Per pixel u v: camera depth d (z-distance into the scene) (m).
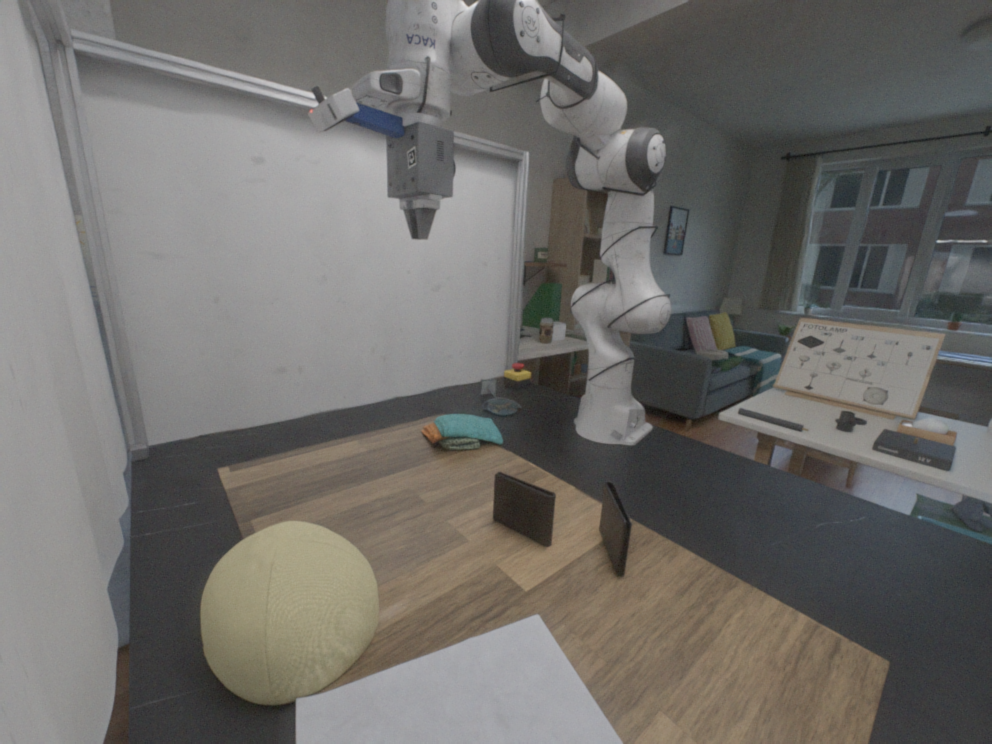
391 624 0.500
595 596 0.555
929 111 3.410
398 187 0.599
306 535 0.480
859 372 1.580
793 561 0.642
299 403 1.106
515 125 2.543
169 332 0.899
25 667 0.199
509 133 2.528
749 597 0.564
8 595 0.199
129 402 0.852
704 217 4.311
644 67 2.886
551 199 2.874
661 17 1.811
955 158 3.615
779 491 0.843
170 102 0.816
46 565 0.307
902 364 1.504
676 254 4.071
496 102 2.421
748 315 4.971
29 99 0.517
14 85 0.448
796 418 1.441
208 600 0.436
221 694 0.415
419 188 0.561
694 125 3.803
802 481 0.887
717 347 4.225
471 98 2.313
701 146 3.961
